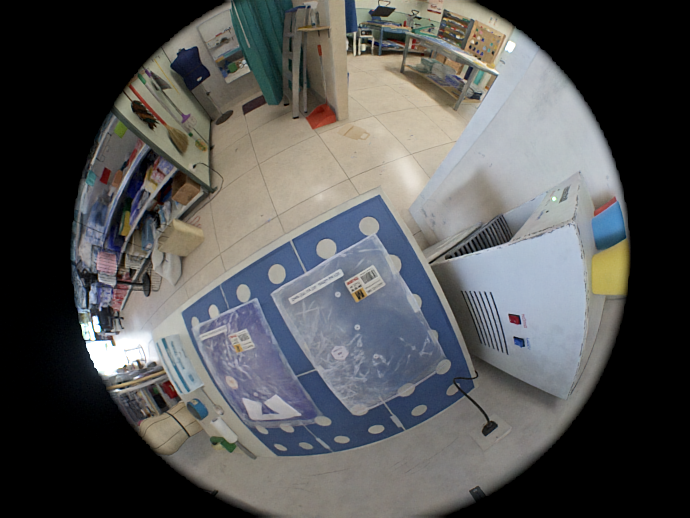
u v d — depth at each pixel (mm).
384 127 1322
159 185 750
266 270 359
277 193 1219
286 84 1138
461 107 1434
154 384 321
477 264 271
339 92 1017
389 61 1678
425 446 201
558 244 93
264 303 347
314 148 1285
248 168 1275
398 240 366
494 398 219
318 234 370
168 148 598
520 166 296
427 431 252
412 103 1405
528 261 150
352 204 383
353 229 371
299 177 1238
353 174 1232
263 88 1076
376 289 319
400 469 153
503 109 228
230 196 1233
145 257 1024
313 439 278
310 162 1260
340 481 146
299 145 1297
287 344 332
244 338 300
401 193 1201
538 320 142
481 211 563
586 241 59
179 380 225
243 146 1332
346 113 1283
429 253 633
